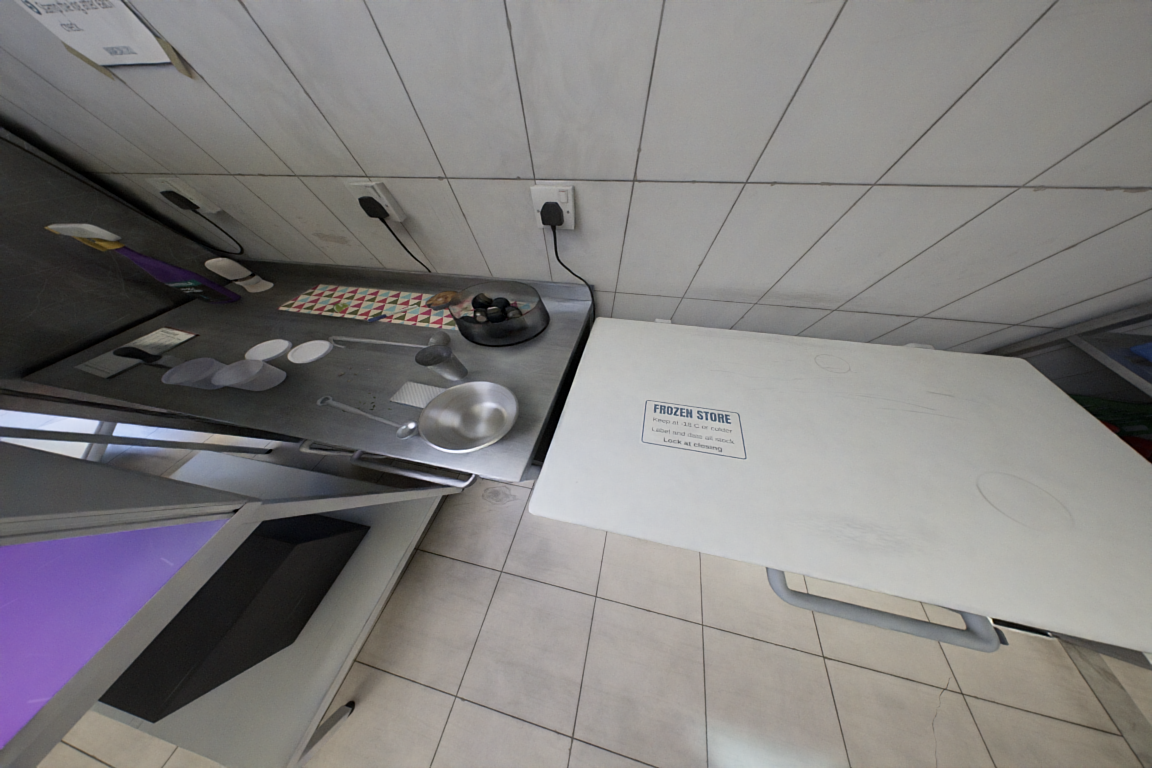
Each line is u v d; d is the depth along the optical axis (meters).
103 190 0.627
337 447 1.283
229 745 0.580
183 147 0.522
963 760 0.655
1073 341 0.509
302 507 0.482
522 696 0.744
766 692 0.736
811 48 0.277
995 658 0.765
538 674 0.771
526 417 0.471
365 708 0.738
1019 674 0.744
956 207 0.384
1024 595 0.297
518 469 0.408
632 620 0.842
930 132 0.318
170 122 0.479
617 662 0.782
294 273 0.860
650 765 0.663
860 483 0.383
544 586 0.905
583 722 0.711
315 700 0.620
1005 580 0.307
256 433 1.022
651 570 0.926
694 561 0.939
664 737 0.691
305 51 0.353
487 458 0.421
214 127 0.473
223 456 1.048
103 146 0.554
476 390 0.462
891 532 0.342
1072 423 0.436
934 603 0.299
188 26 0.351
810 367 0.536
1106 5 0.229
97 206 0.624
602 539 0.993
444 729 0.710
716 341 0.597
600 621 0.842
